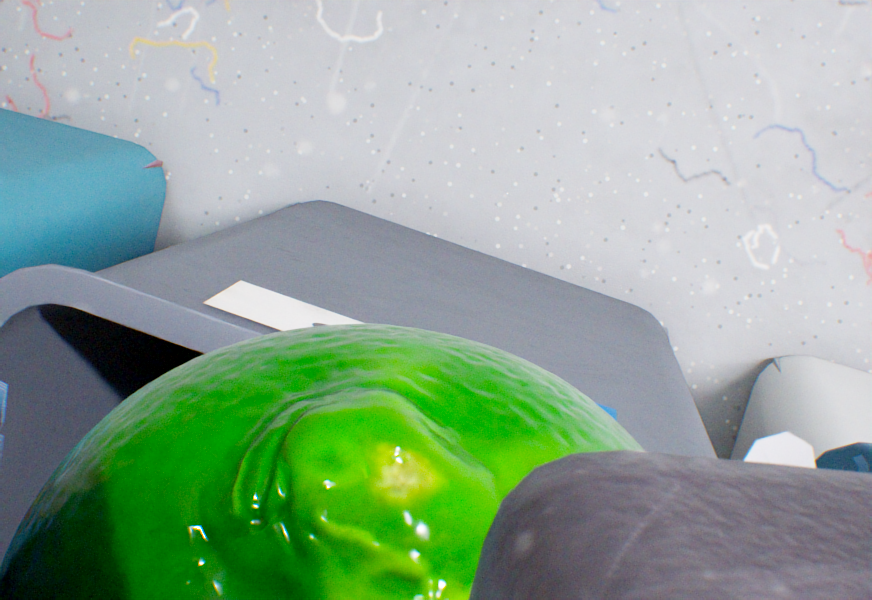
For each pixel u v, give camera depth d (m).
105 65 1.100
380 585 0.100
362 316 0.748
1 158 0.877
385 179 1.092
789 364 1.046
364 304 0.778
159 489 0.107
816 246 1.069
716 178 1.068
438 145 1.085
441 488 0.101
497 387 0.113
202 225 1.111
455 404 0.110
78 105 1.107
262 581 0.101
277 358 0.115
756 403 1.032
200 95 1.096
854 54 1.045
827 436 0.827
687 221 1.075
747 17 1.049
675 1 1.052
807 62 1.049
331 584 0.099
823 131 1.056
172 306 0.603
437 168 1.087
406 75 1.079
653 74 1.062
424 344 0.116
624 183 1.076
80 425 0.775
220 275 0.734
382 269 0.892
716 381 1.091
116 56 1.098
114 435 0.114
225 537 0.103
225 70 1.092
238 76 1.091
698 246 1.077
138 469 0.109
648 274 1.084
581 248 1.086
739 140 1.063
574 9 1.060
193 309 0.604
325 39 1.081
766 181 1.065
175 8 1.088
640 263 1.083
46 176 0.872
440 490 0.100
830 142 1.056
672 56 1.058
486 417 0.109
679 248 1.079
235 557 0.101
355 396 0.106
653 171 1.072
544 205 1.084
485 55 1.071
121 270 0.682
